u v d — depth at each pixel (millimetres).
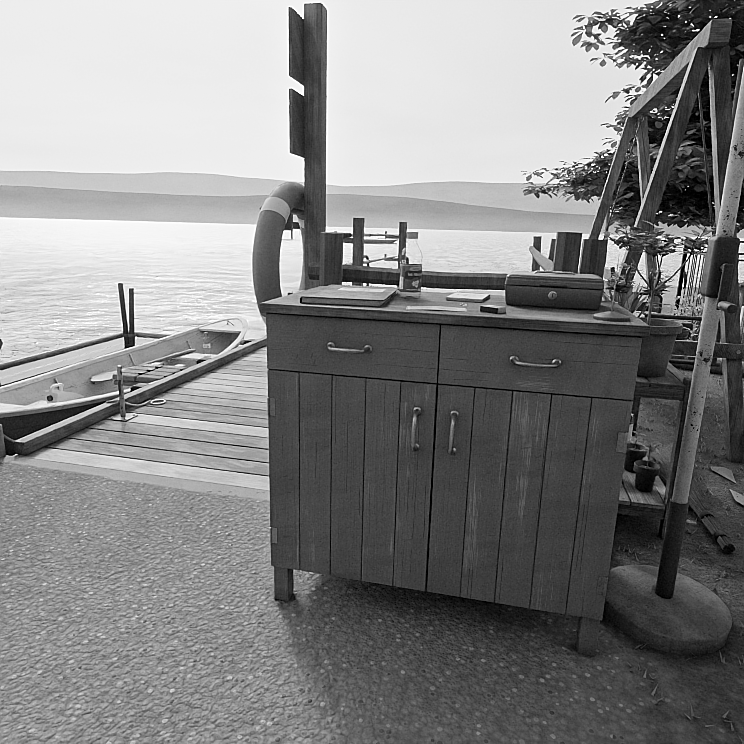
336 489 1529
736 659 1497
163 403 3467
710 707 1342
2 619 1569
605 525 1383
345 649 1493
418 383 1410
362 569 1567
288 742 1220
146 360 5195
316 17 2082
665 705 1344
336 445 1499
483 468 1421
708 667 1466
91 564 1831
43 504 2206
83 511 2161
